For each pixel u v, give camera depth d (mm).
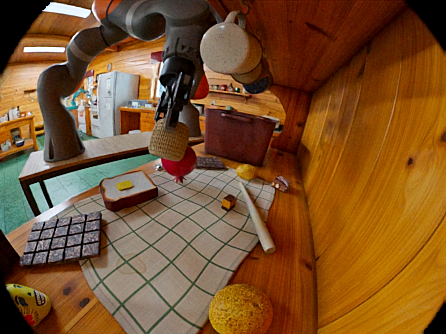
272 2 155
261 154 596
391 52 101
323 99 502
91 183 1644
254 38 188
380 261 91
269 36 284
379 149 141
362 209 153
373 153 154
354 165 203
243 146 600
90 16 1164
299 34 236
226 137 604
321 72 418
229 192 405
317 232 275
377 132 149
